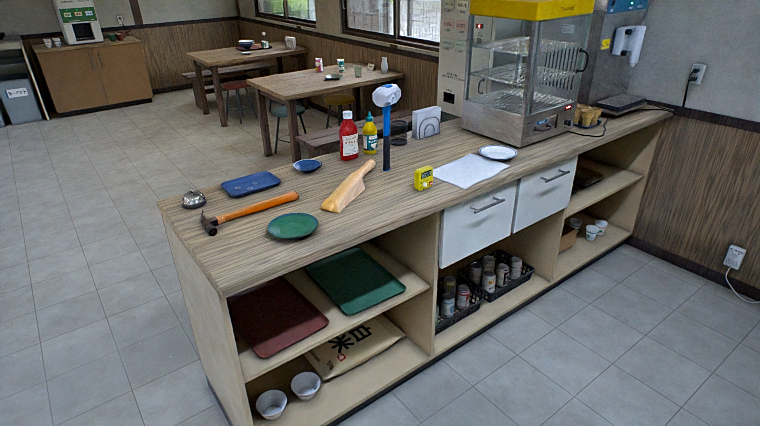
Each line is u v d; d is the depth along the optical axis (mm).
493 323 2384
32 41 5647
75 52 5535
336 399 1896
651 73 2619
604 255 2922
